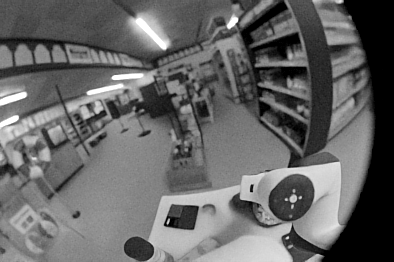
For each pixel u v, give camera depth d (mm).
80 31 2478
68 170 2561
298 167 94
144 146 3005
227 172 1261
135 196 1483
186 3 2855
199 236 289
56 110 5373
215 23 2456
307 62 406
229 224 281
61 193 1949
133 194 1534
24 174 749
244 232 219
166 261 196
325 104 395
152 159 2295
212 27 2810
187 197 500
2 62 909
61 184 2242
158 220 425
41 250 334
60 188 2166
